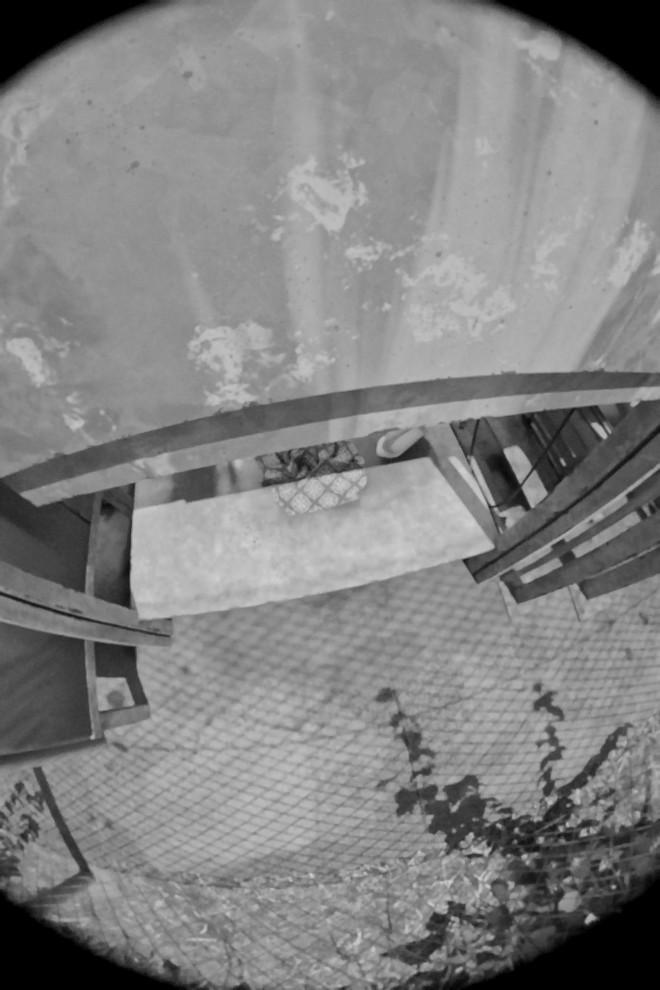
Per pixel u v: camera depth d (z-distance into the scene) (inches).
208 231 2.54
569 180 2.07
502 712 25.12
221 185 2.14
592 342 4.73
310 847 19.24
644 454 10.96
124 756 23.22
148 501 29.89
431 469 30.72
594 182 1.98
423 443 32.22
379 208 2.62
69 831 16.66
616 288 3.52
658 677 23.08
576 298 3.79
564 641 27.85
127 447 6.47
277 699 27.23
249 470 31.21
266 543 27.63
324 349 4.30
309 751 24.64
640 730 20.45
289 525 28.30
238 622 30.88
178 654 29.22
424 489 29.69
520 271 3.40
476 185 2.35
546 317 4.17
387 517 28.47
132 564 26.76
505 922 7.40
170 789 21.91
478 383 7.01
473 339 4.51
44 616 13.85
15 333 2.61
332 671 28.42
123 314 3.06
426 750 24.08
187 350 3.79
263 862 18.14
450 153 2.03
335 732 25.54
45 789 19.06
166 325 3.38
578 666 26.20
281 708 26.79
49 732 12.56
